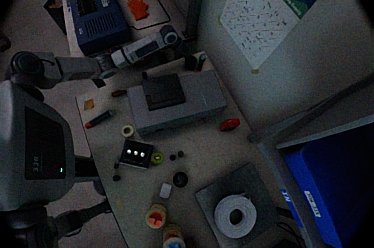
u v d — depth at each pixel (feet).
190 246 1.886
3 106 0.916
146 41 2.208
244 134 2.714
